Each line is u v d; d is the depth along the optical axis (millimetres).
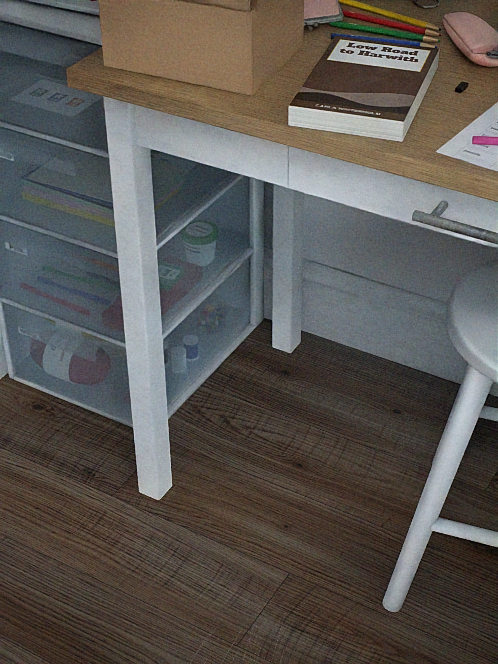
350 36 1488
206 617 1684
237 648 1641
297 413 2033
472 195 1277
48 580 1741
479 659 1622
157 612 1692
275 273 2076
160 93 1380
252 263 2141
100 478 1911
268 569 1755
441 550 1781
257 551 1783
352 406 2047
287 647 1641
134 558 1774
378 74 1356
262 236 2131
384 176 1323
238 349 2177
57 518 1841
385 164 1270
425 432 1992
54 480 1908
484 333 1470
